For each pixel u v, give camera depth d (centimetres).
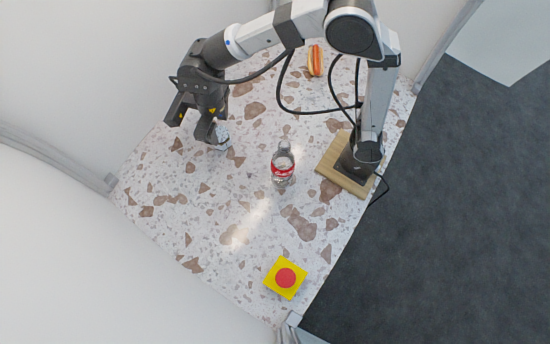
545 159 165.2
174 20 50.1
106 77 43.7
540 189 155.8
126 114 55.0
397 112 69.4
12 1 28.2
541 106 184.6
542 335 122.7
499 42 172.2
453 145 167.0
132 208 58.9
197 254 55.6
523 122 178.2
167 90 63.5
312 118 67.8
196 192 60.5
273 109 68.7
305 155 64.1
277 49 77.1
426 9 52.1
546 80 195.5
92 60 38.6
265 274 54.4
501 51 175.9
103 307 15.6
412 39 61.8
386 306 130.3
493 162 163.3
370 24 22.8
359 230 145.6
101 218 38.0
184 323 24.4
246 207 59.4
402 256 140.1
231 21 67.9
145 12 42.2
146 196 60.0
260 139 65.5
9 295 11.0
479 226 145.7
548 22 156.1
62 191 32.1
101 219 37.5
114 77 45.6
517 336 121.9
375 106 38.0
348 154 55.8
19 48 30.0
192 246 56.2
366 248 142.0
